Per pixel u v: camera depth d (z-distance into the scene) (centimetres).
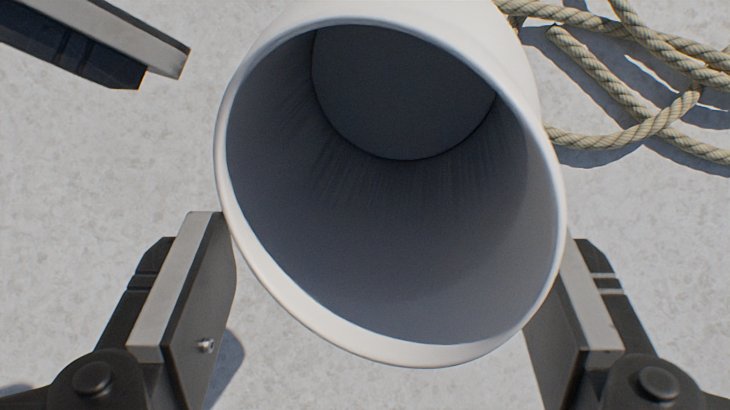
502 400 35.3
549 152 7.7
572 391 8.7
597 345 8.2
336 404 35.0
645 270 35.4
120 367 7.9
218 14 34.4
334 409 35.0
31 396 8.1
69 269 34.4
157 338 8.4
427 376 35.2
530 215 9.7
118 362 7.9
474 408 35.3
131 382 7.7
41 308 34.4
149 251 10.7
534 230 9.2
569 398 8.8
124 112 34.3
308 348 34.9
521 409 35.4
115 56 10.2
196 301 9.6
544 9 33.1
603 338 8.3
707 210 35.4
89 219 34.4
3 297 34.3
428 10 9.4
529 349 10.8
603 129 35.2
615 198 35.3
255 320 34.8
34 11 9.2
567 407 9.0
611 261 35.3
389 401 35.1
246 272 34.7
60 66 9.7
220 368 34.8
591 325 8.6
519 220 10.4
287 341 34.9
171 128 34.4
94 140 34.3
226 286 11.5
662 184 35.3
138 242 34.5
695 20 35.2
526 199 10.1
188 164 34.5
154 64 10.4
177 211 34.5
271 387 34.9
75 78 34.2
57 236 34.4
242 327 34.8
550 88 35.0
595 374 8.3
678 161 35.3
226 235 11.5
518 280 9.3
